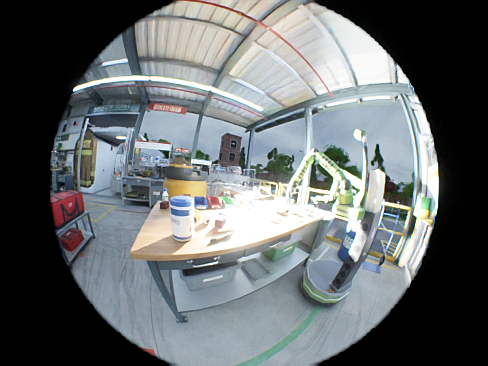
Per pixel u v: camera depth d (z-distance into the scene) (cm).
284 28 59.8
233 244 49.0
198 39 90.0
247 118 476.4
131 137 238.9
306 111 256.1
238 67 183.2
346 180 65.8
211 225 65.7
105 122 158.6
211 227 63.1
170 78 141.4
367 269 72.8
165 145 305.2
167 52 99.8
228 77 207.9
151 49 70.7
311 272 84.3
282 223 81.6
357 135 65.0
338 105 211.1
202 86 183.7
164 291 32.6
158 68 139.7
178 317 34.8
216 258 46.7
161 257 30.2
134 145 245.2
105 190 247.8
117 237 94.7
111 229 100.9
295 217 97.8
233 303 68.2
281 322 45.0
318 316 40.9
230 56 136.8
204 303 49.7
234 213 90.9
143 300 37.8
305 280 81.2
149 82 172.9
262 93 270.8
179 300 45.4
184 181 186.4
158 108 215.2
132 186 262.9
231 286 72.1
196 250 39.5
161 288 31.9
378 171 45.0
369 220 48.1
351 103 173.7
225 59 158.4
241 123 516.7
